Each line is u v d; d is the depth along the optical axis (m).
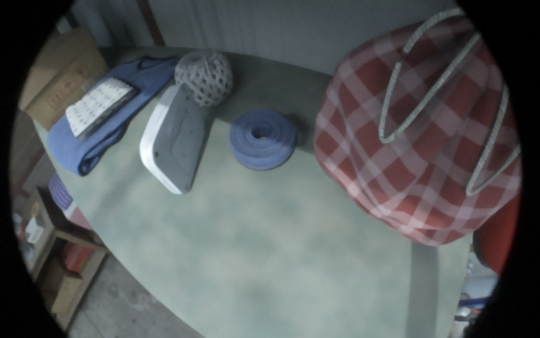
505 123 0.078
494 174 0.088
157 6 0.414
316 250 0.218
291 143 0.256
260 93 0.347
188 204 0.259
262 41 0.399
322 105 0.206
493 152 0.093
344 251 0.214
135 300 1.351
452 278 0.174
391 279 0.190
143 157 0.187
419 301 0.171
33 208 0.930
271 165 0.262
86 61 0.411
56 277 1.202
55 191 0.996
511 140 0.078
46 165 1.106
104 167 0.305
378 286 0.189
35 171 1.022
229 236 0.235
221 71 0.290
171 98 0.215
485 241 0.238
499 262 0.196
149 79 0.396
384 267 0.198
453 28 0.072
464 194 0.117
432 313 0.160
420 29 0.078
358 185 0.220
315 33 0.327
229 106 0.338
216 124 0.320
